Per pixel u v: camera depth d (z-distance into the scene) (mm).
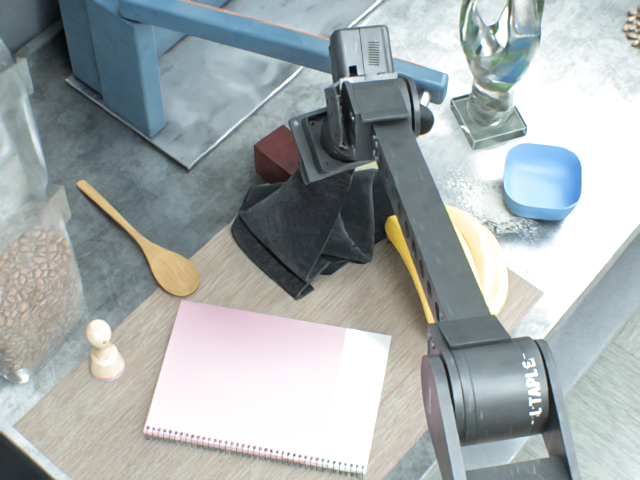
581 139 1657
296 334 1481
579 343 2232
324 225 1467
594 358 2218
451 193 1605
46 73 1700
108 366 1432
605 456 2371
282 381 1445
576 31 1766
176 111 1660
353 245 1512
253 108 1665
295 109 1678
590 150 1648
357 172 1541
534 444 2385
